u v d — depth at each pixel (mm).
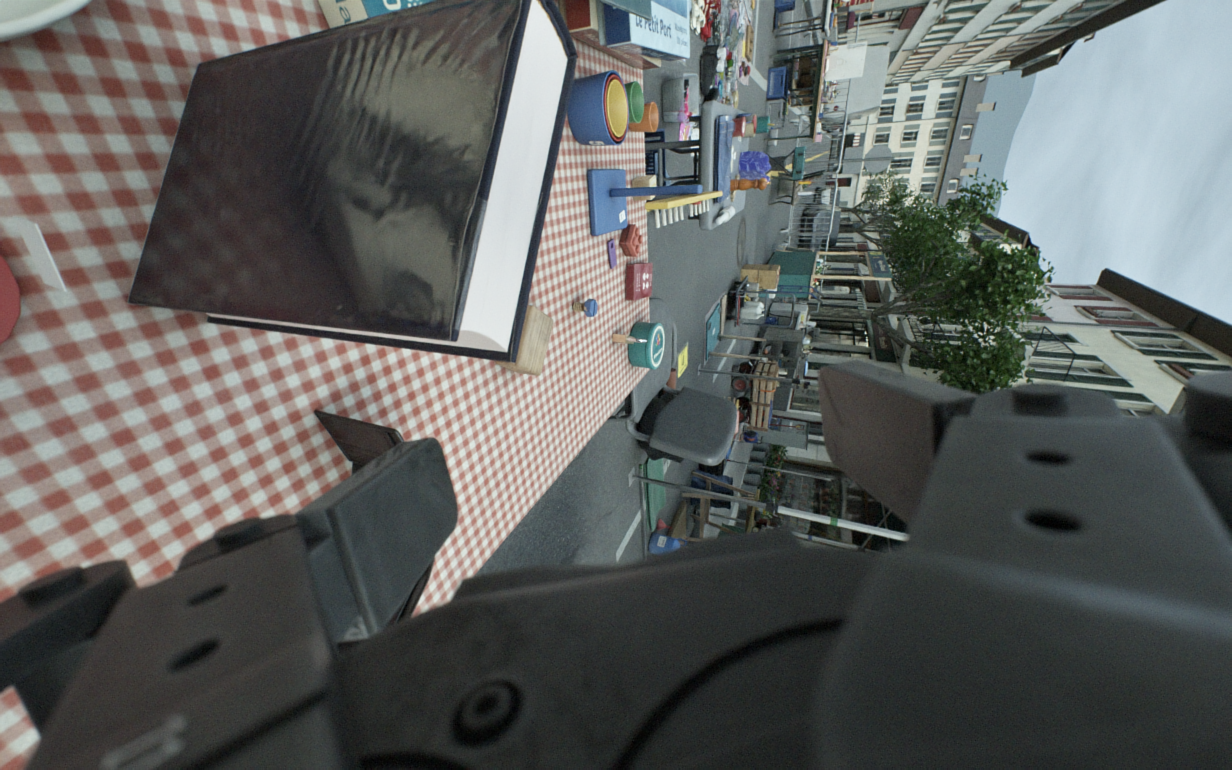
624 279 815
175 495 260
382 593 73
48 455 214
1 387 199
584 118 569
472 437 491
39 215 203
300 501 327
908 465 69
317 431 333
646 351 853
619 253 779
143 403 243
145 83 228
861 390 80
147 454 247
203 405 267
